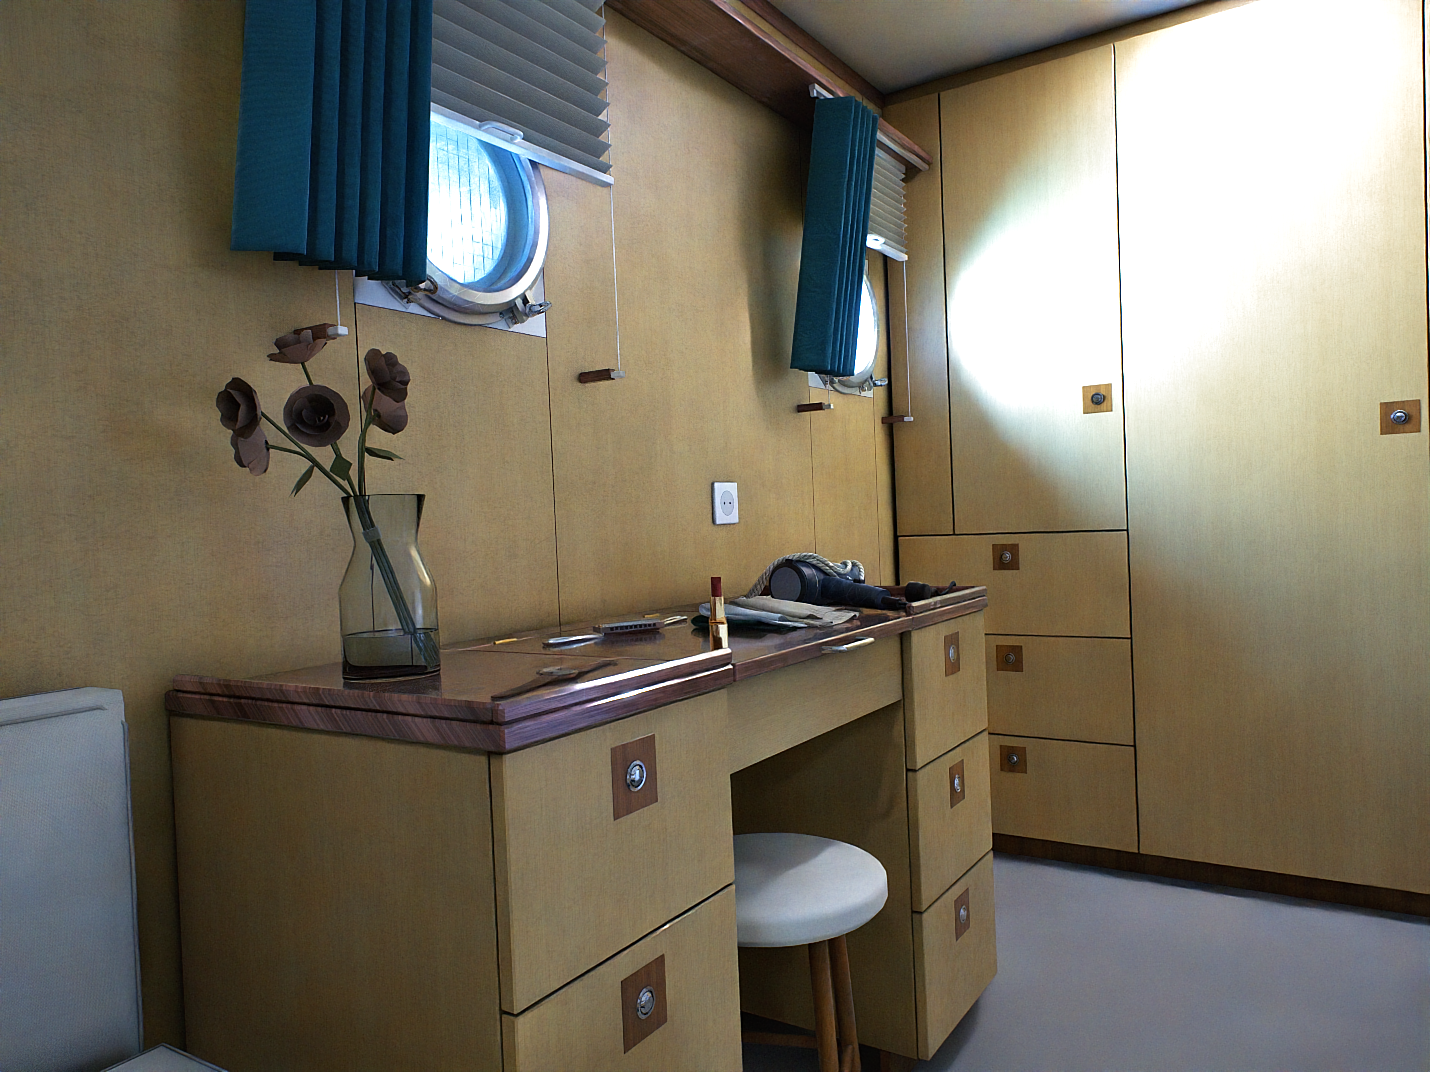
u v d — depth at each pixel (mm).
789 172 2298
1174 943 2099
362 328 1319
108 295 1057
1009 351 2551
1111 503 2434
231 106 1176
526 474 1566
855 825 1606
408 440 1377
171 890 1098
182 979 1107
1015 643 2575
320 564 1259
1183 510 2348
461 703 838
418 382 1393
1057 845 2605
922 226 2661
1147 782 2418
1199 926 2178
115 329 1062
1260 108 2230
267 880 1006
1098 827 2484
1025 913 2281
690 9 1780
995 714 2612
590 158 1574
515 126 1438
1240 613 2293
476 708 827
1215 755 2335
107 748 932
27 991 877
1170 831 2395
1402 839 2147
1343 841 2205
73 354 1028
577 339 1673
